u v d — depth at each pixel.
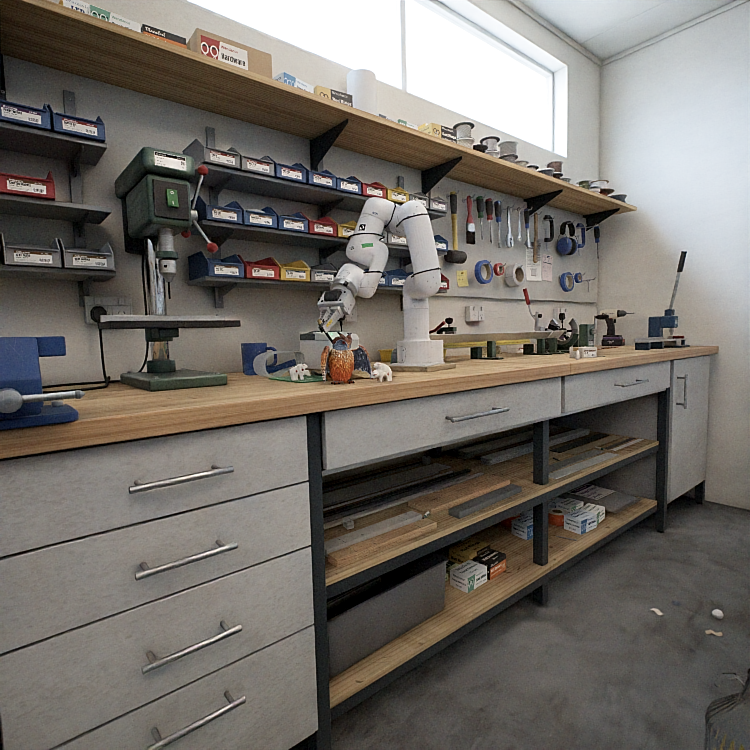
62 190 1.258
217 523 0.875
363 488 1.716
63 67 1.227
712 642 1.531
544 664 1.450
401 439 1.161
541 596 1.739
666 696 1.313
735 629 1.593
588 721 1.236
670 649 1.503
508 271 2.422
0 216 1.180
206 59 1.225
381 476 1.858
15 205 1.100
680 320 2.800
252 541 0.922
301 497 0.988
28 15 1.028
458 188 2.217
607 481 2.569
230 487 0.888
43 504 0.704
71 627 0.735
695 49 2.647
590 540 1.927
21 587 0.692
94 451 0.743
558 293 2.819
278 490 0.953
